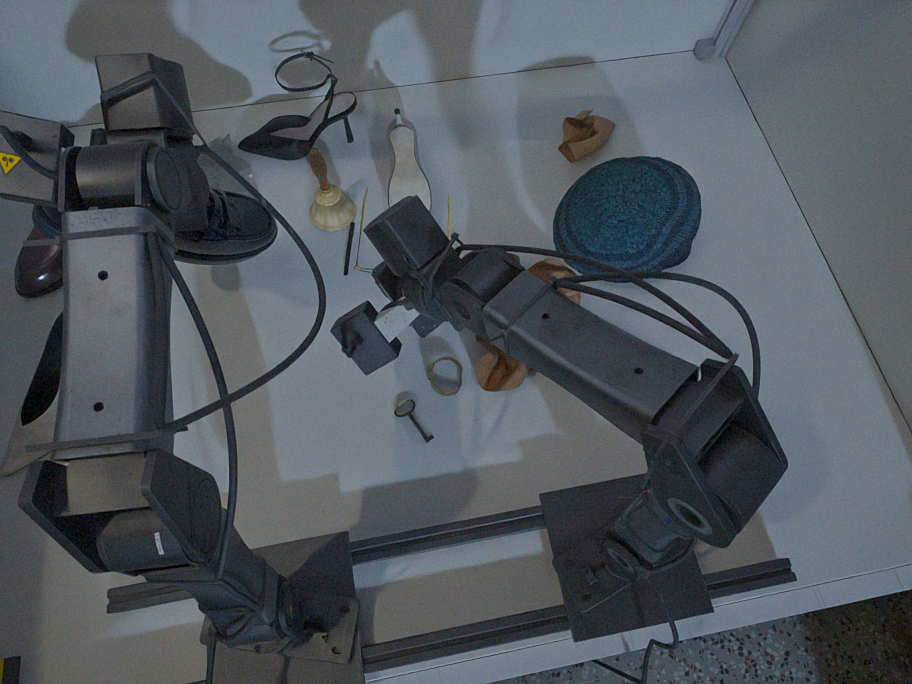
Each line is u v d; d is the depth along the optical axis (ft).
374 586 2.605
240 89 3.554
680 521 1.498
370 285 3.193
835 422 2.950
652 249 2.820
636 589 2.514
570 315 1.559
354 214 3.348
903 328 2.885
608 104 3.739
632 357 1.435
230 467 1.422
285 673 2.362
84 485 1.222
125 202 1.357
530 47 3.672
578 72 3.841
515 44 3.630
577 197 2.996
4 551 2.627
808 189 3.366
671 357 1.401
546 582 2.628
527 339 1.546
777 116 3.520
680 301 3.198
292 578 2.500
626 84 3.809
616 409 1.401
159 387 1.205
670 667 4.792
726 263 3.298
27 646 2.484
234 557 1.645
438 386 2.976
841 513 2.776
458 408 2.934
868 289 3.059
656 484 1.449
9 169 1.525
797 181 3.443
